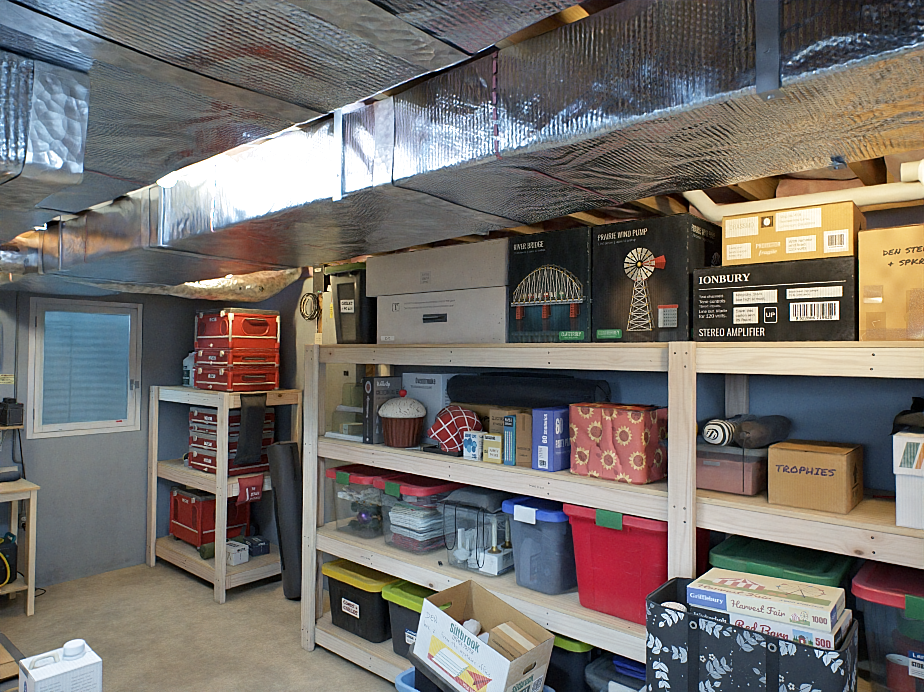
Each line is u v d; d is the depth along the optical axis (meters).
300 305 4.776
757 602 1.780
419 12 0.766
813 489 2.078
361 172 1.622
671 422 2.288
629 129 1.155
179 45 0.843
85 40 0.836
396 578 3.516
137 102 1.051
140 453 5.190
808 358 2.034
